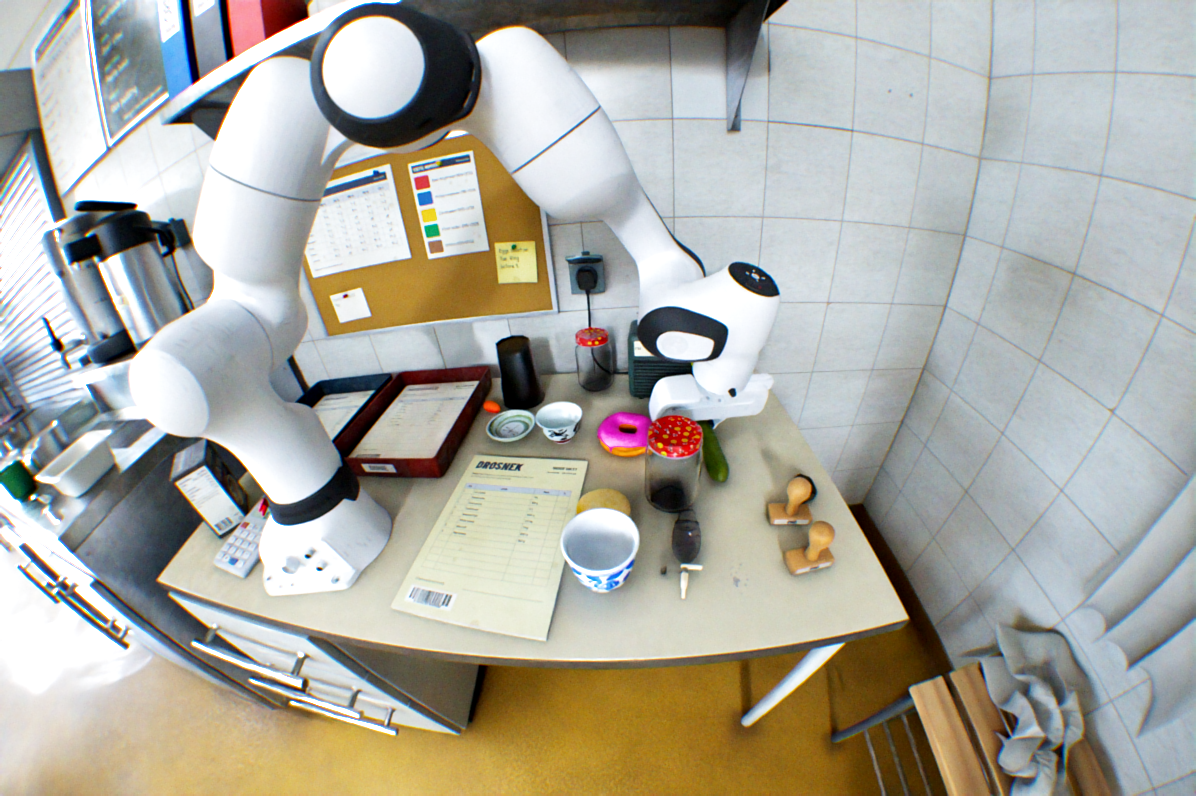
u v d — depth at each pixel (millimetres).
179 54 292
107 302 531
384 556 471
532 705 865
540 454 643
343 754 703
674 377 576
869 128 587
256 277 259
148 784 429
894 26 455
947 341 803
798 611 368
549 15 491
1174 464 233
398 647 362
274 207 232
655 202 712
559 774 711
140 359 197
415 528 514
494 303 825
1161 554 227
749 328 418
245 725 704
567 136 270
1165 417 253
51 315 727
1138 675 213
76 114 391
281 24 336
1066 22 231
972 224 653
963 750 344
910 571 941
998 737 334
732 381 493
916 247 719
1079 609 379
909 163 614
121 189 576
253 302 305
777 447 607
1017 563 560
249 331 293
